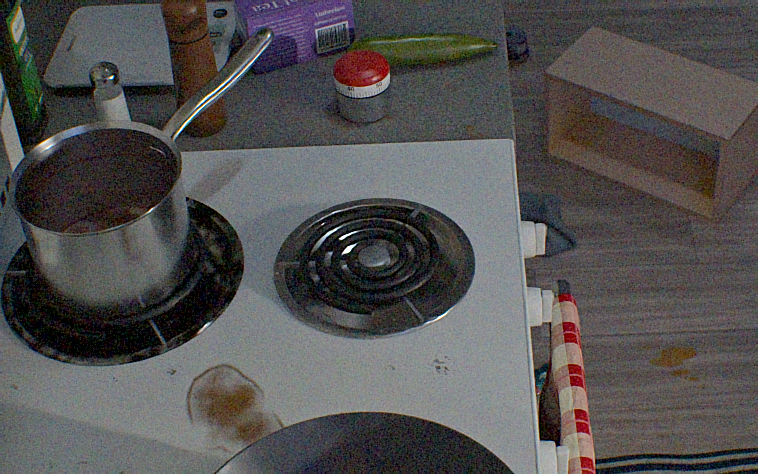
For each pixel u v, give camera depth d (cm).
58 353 122.9
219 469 103.6
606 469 221.5
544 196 276.1
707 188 272.6
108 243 118.0
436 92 150.8
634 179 276.1
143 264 121.2
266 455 105.9
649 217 269.4
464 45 153.3
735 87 264.0
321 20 154.0
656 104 261.2
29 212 126.6
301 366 120.3
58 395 119.3
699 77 267.2
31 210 127.1
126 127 128.5
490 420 114.2
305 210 136.3
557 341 142.2
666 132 284.4
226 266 132.2
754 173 275.5
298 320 124.7
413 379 118.3
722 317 247.2
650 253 261.5
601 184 278.0
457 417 114.7
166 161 128.3
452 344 121.2
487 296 125.5
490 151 141.6
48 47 163.3
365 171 140.4
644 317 248.7
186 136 147.6
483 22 160.9
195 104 129.5
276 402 117.2
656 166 278.8
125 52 157.9
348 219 133.0
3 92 138.1
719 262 258.3
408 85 152.1
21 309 129.3
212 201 138.3
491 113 147.2
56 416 117.4
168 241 122.4
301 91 152.5
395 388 117.6
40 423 116.9
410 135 145.2
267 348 122.2
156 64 155.5
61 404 118.4
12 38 139.2
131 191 133.9
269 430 114.7
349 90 144.5
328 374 119.4
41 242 119.3
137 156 130.5
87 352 124.8
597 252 262.7
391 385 117.9
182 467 112.3
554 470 117.2
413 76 153.4
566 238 263.5
